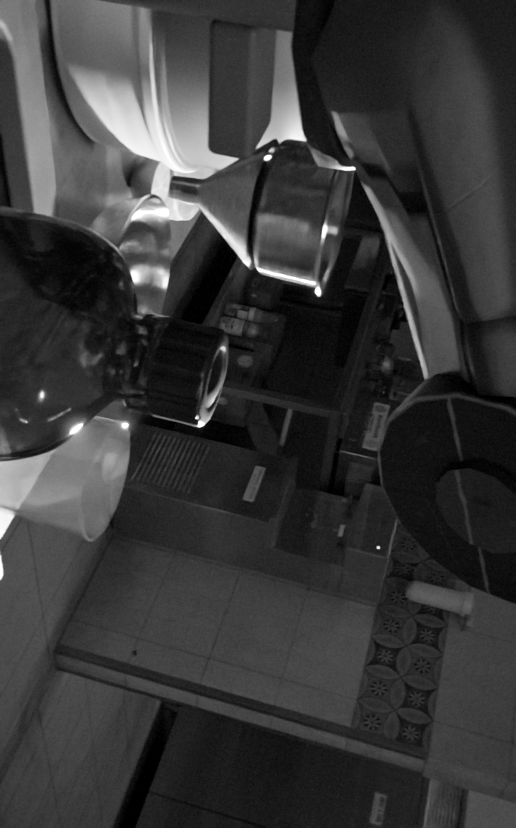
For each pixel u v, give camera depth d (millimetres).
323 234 437
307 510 4030
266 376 4705
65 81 628
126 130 652
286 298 5405
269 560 3926
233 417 4415
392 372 5124
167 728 6684
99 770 4979
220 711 3726
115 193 782
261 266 466
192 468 3961
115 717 5062
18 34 519
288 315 5443
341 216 504
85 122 665
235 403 4337
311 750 6000
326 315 5266
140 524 4009
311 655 3811
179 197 482
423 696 3704
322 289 487
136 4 404
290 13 386
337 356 4776
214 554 4002
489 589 55
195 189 477
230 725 6094
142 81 597
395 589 4072
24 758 3715
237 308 4462
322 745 3675
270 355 4622
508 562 53
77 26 592
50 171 598
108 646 3791
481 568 55
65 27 596
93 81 618
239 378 4383
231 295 4560
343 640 3871
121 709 5157
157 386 288
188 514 3877
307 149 452
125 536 4094
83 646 3785
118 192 788
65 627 3836
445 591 3945
